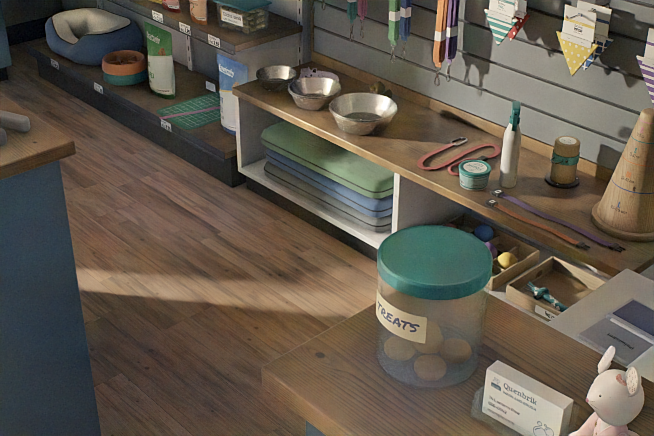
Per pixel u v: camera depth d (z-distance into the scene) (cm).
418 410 96.0
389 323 96.8
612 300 146.8
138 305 296.8
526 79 289.1
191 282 307.8
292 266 316.2
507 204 268.4
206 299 299.8
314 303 298.3
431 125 312.8
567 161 273.1
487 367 101.9
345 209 320.4
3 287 197.3
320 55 356.4
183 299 299.7
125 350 277.7
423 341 95.3
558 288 287.6
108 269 313.9
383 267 95.0
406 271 94.1
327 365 102.0
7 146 190.9
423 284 92.2
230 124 362.0
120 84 405.5
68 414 223.2
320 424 96.7
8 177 188.3
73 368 218.8
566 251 250.7
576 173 284.6
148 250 324.0
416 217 305.2
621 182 250.5
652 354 117.5
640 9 253.1
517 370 101.5
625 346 136.1
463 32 301.1
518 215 262.2
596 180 280.9
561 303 277.6
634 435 82.7
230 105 358.5
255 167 354.7
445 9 292.2
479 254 96.9
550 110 286.4
